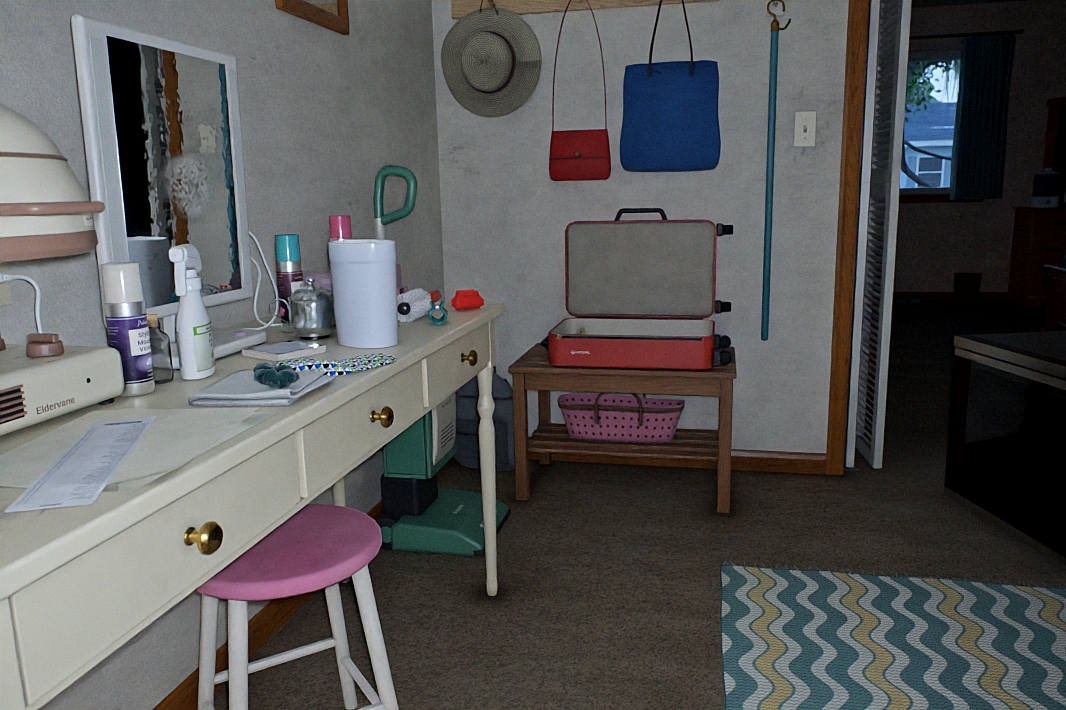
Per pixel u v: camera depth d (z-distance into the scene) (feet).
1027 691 5.410
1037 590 6.744
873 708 5.269
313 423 3.626
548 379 8.653
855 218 8.980
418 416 4.970
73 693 4.411
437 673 5.773
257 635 6.108
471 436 9.767
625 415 9.008
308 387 3.644
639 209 9.282
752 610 6.518
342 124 7.371
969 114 22.074
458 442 9.865
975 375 8.077
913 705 5.290
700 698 5.427
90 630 2.354
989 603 6.548
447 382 5.407
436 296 6.194
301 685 5.665
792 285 9.280
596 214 9.603
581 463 10.140
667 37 9.055
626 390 8.493
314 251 6.915
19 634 2.114
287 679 5.739
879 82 9.506
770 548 7.650
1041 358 7.218
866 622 6.303
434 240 9.800
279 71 6.310
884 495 8.891
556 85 9.415
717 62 8.993
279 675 5.789
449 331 5.244
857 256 9.196
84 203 2.511
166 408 3.466
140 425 3.191
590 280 9.419
